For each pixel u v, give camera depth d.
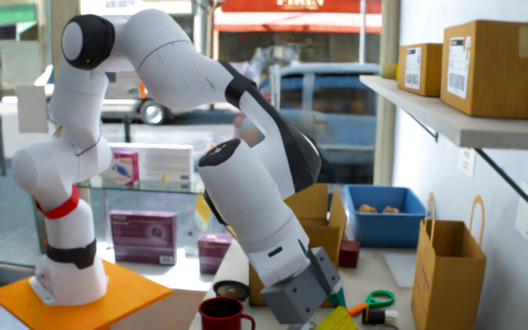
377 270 1.244
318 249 0.682
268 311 1.040
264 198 0.616
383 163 2.318
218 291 1.019
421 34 1.664
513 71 0.478
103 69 0.846
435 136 1.416
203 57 0.767
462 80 0.537
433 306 0.833
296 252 0.583
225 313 0.949
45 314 0.992
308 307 0.633
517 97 0.483
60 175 0.967
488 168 0.950
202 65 0.752
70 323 0.965
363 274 1.222
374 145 5.493
